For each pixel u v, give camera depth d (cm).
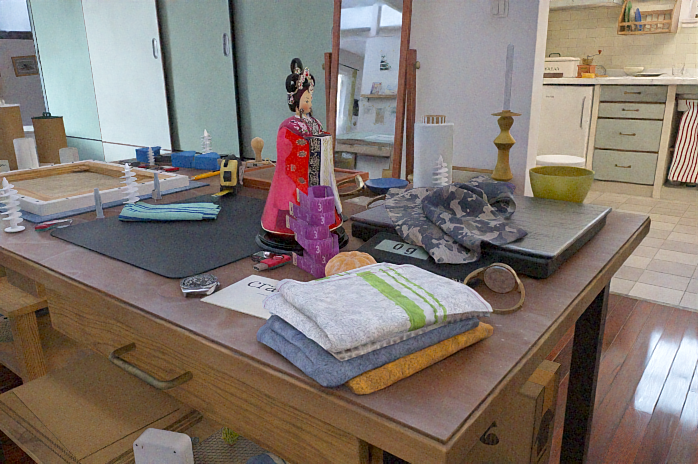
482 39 255.8
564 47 480.6
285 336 45.8
